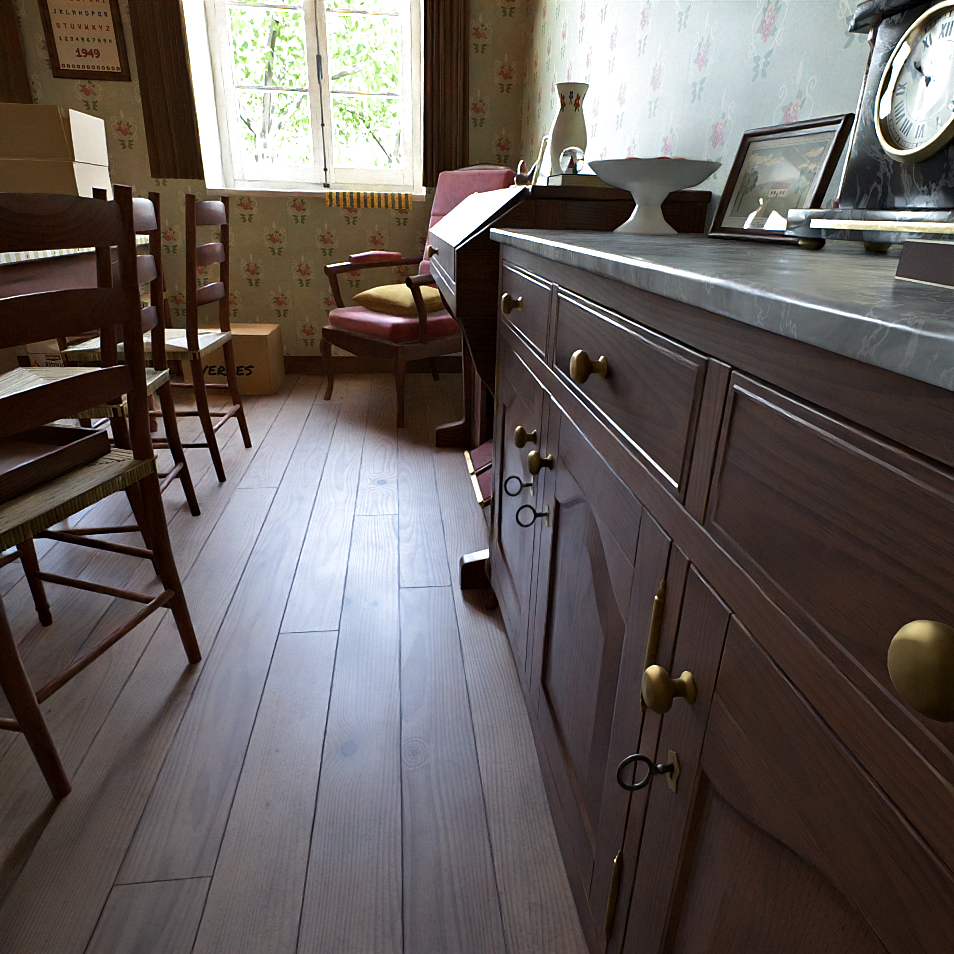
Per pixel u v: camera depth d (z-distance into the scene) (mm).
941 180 559
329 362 3080
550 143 1732
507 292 1164
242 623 1462
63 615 1472
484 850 959
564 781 824
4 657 921
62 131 1998
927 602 246
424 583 1637
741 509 379
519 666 1130
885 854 271
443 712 1220
